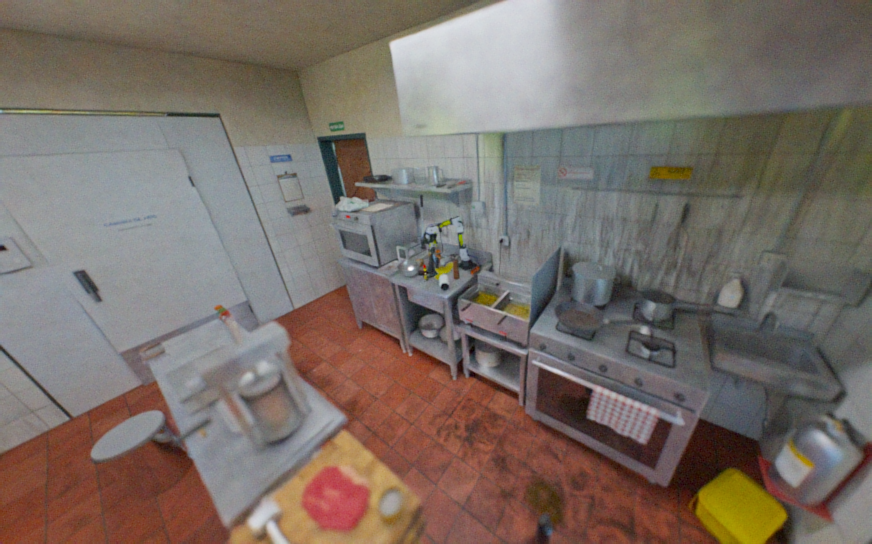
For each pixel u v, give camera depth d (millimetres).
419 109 1343
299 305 3652
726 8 696
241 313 3052
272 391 1000
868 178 1174
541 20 927
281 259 3358
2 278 1896
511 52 1016
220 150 2702
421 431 1997
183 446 1832
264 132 2971
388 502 864
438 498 1618
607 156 1692
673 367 1317
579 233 1968
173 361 1569
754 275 1506
